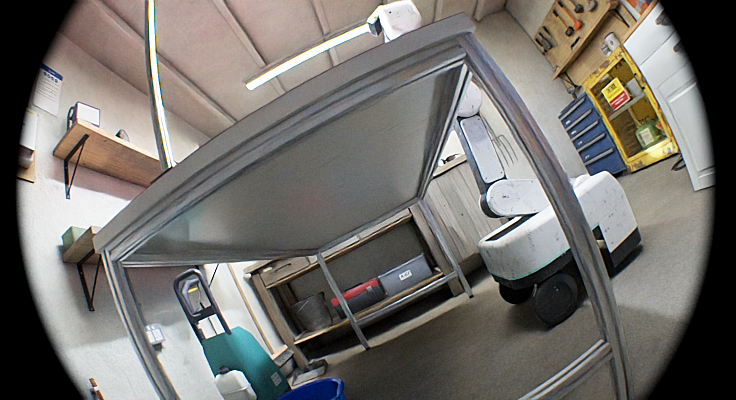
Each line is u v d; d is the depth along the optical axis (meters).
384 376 1.350
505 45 3.194
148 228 0.456
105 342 0.792
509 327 1.160
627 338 0.529
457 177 2.362
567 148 2.936
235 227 0.805
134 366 0.876
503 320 1.277
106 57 1.437
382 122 0.647
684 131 0.777
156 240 0.589
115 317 0.930
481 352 1.084
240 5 1.832
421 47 0.438
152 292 1.277
